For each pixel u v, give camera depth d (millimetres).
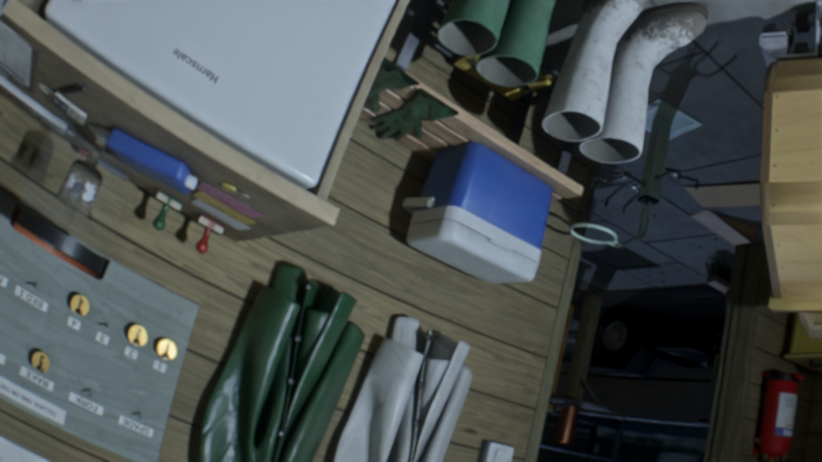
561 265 2111
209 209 1099
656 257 3539
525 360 1899
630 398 4322
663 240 3293
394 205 1700
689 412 3959
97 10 734
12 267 858
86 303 961
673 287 3981
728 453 2575
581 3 1832
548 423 8252
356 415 1401
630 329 4452
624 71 1723
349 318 1508
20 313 845
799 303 1462
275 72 967
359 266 1571
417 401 1469
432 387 1498
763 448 2598
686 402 4023
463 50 1464
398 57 1472
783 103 1441
